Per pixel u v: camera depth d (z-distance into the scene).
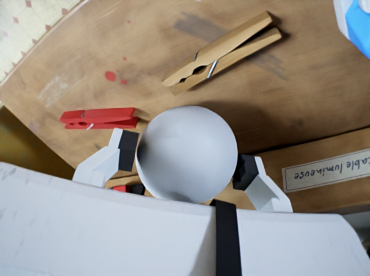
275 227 0.091
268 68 0.122
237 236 0.080
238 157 0.140
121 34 0.122
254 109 0.147
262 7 0.096
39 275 0.056
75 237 0.067
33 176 0.078
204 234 0.081
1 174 0.072
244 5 0.097
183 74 0.125
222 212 0.089
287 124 0.151
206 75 0.123
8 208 0.065
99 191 0.083
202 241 0.079
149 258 0.069
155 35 0.119
